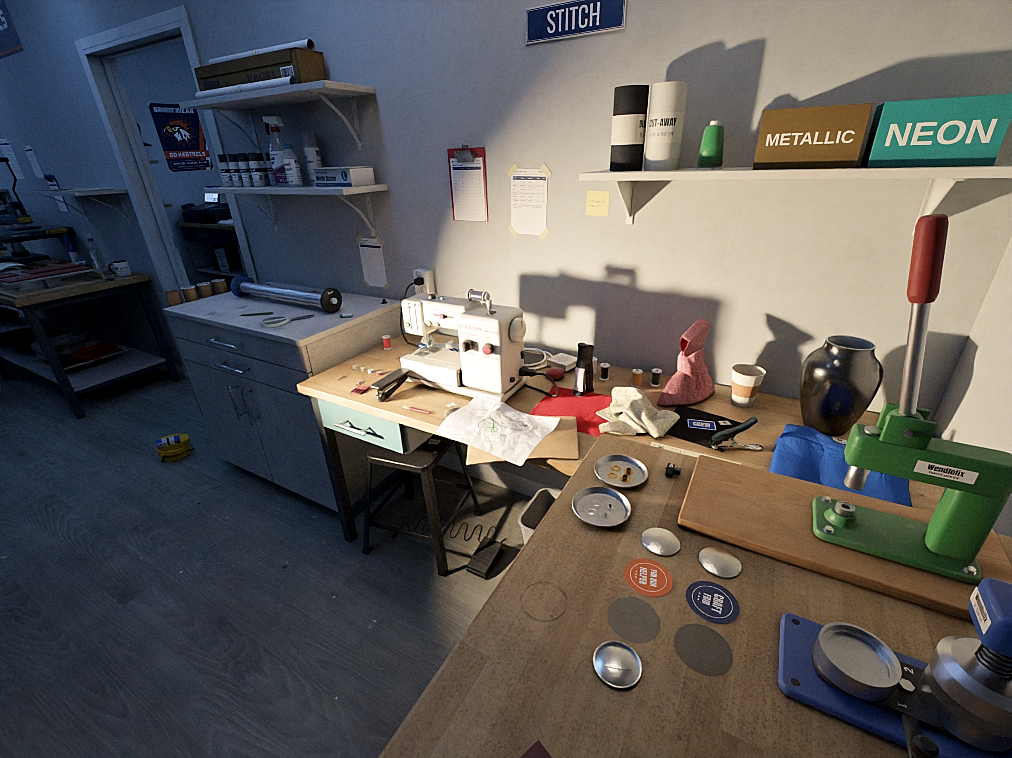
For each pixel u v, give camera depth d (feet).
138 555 6.321
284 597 5.632
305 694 4.596
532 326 5.948
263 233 7.904
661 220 4.690
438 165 5.713
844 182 3.869
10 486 7.808
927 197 3.641
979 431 3.354
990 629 1.352
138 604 5.610
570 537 2.413
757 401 4.628
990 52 3.214
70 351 11.053
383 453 5.686
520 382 4.981
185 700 4.582
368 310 6.410
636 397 4.489
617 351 5.494
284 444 6.626
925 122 3.091
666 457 3.013
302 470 6.662
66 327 13.505
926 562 2.077
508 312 4.561
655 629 1.933
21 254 11.838
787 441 3.745
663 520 2.502
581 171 4.892
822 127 3.358
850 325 4.240
